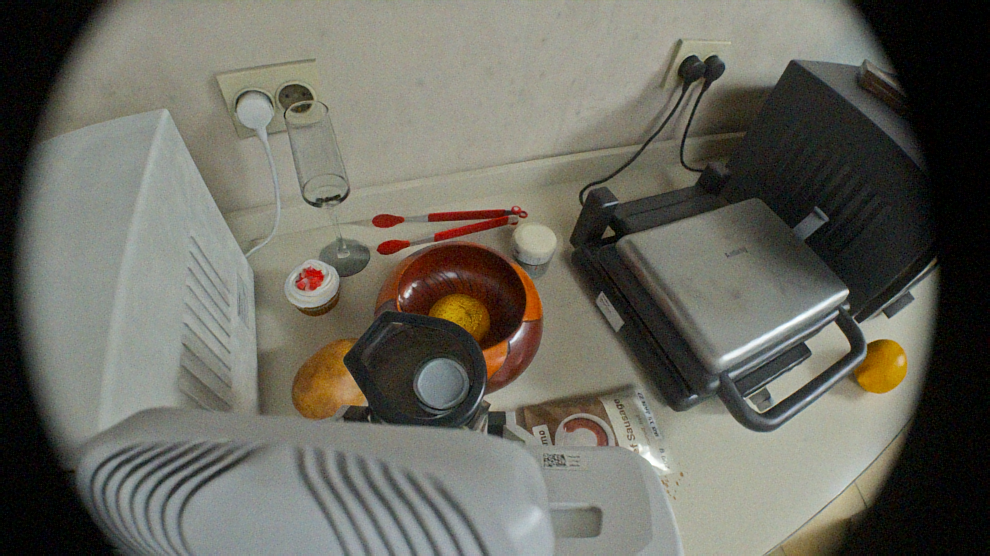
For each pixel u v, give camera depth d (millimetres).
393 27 434
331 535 55
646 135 721
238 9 363
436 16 440
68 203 245
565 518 125
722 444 442
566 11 485
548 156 680
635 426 420
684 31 563
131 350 205
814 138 518
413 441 68
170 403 233
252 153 492
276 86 429
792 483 415
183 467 61
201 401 273
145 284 237
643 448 406
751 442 445
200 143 455
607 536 114
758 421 369
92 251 223
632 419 425
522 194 677
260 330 483
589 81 584
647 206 559
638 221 527
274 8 375
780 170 581
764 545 373
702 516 392
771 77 704
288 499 56
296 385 388
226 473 59
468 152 614
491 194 664
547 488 137
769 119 578
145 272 240
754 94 728
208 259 357
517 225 631
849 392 492
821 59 706
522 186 675
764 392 439
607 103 630
